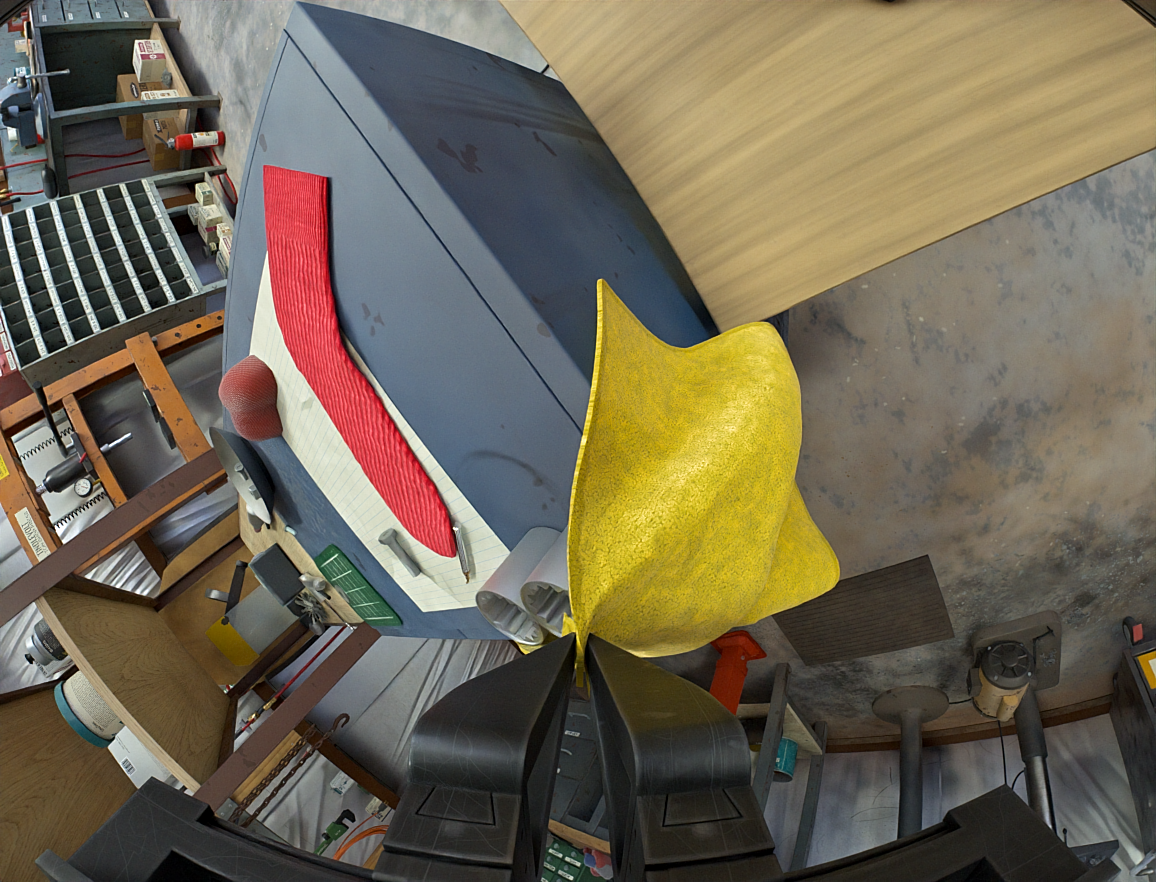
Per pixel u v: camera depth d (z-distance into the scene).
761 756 1.167
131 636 0.488
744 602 0.163
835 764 1.517
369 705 1.689
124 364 1.076
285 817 1.172
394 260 0.172
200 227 1.589
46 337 0.848
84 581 0.374
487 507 0.231
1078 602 0.755
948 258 0.653
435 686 1.963
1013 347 0.651
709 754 0.053
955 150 0.146
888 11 0.124
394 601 0.417
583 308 0.178
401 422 0.229
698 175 0.221
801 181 0.196
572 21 0.196
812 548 0.218
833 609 1.221
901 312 0.758
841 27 0.140
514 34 0.796
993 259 0.601
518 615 0.202
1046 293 0.563
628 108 0.216
